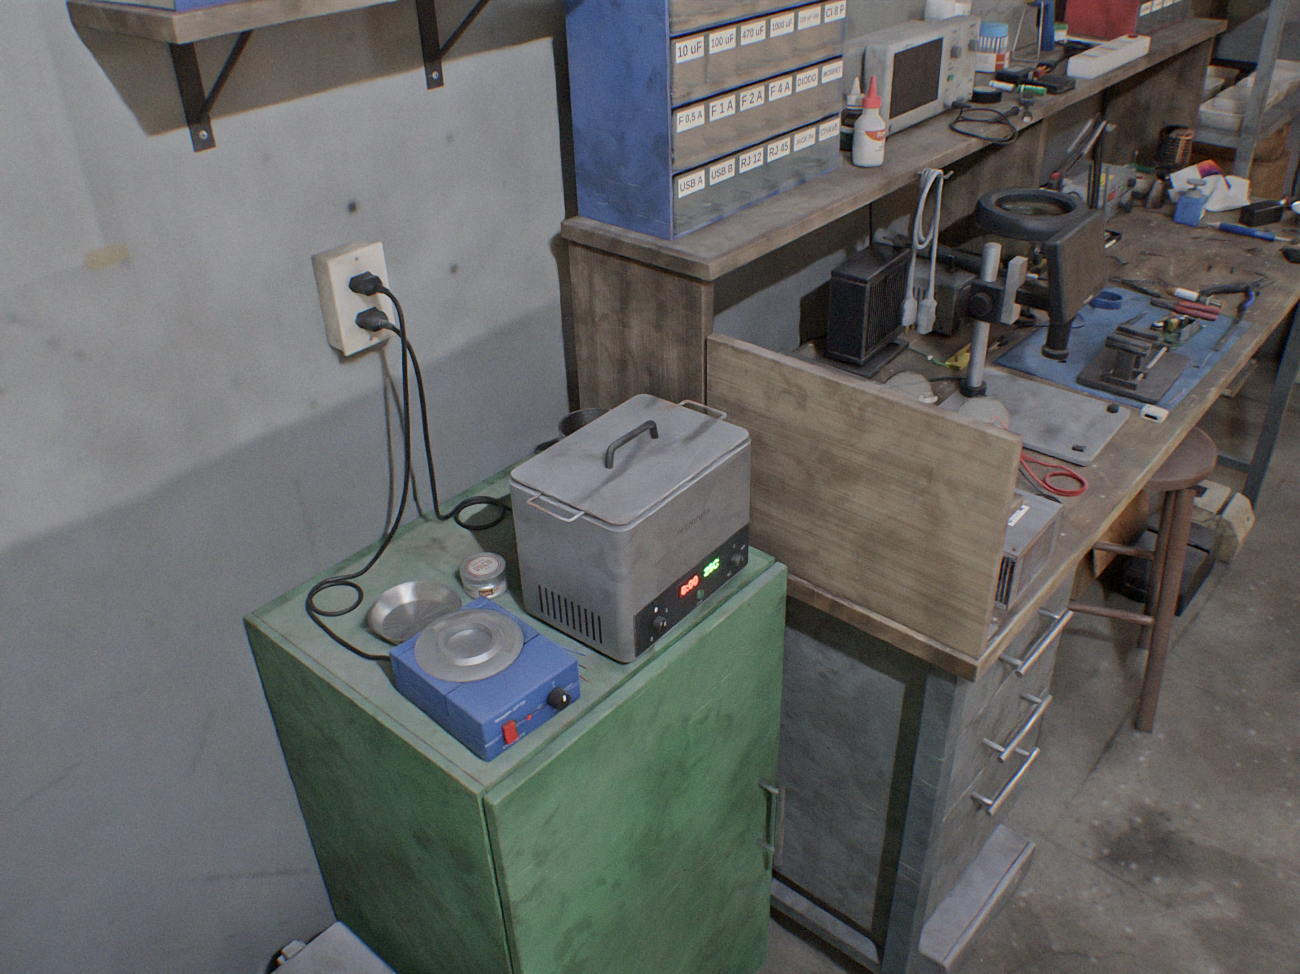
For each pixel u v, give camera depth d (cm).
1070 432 169.4
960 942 180.8
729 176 139.1
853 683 153.1
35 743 116.2
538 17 135.5
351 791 132.2
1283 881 197.9
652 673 121.3
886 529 129.1
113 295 106.6
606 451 119.2
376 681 121.1
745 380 133.9
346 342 125.5
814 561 139.5
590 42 129.8
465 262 140.4
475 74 131.2
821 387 126.4
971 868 193.2
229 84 108.3
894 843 162.2
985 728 160.2
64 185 99.4
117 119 101.0
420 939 140.0
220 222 112.7
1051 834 209.6
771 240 136.6
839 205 146.2
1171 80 265.1
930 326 170.9
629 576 114.7
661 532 116.6
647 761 126.6
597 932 131.8
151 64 101.6
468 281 141.9
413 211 131.3
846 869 173.0
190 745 132.6
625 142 133.0
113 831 127.9
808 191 150.3
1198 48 257.8
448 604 131.4
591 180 139.7
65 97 96.7
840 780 164.3
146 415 113.7
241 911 148.6
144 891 134.4
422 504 149.2
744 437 124.6
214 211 111.8
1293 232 244.6
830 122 152.5
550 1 136.1
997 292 167.8
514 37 133.8
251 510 128.0
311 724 131.2
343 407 133.3
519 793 108.8
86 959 130.8
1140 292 217.4
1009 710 167.6
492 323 147.7
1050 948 188.8
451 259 138.4
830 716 159.4
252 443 125.0
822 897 180.8
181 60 103.4
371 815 131.1
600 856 125.9
